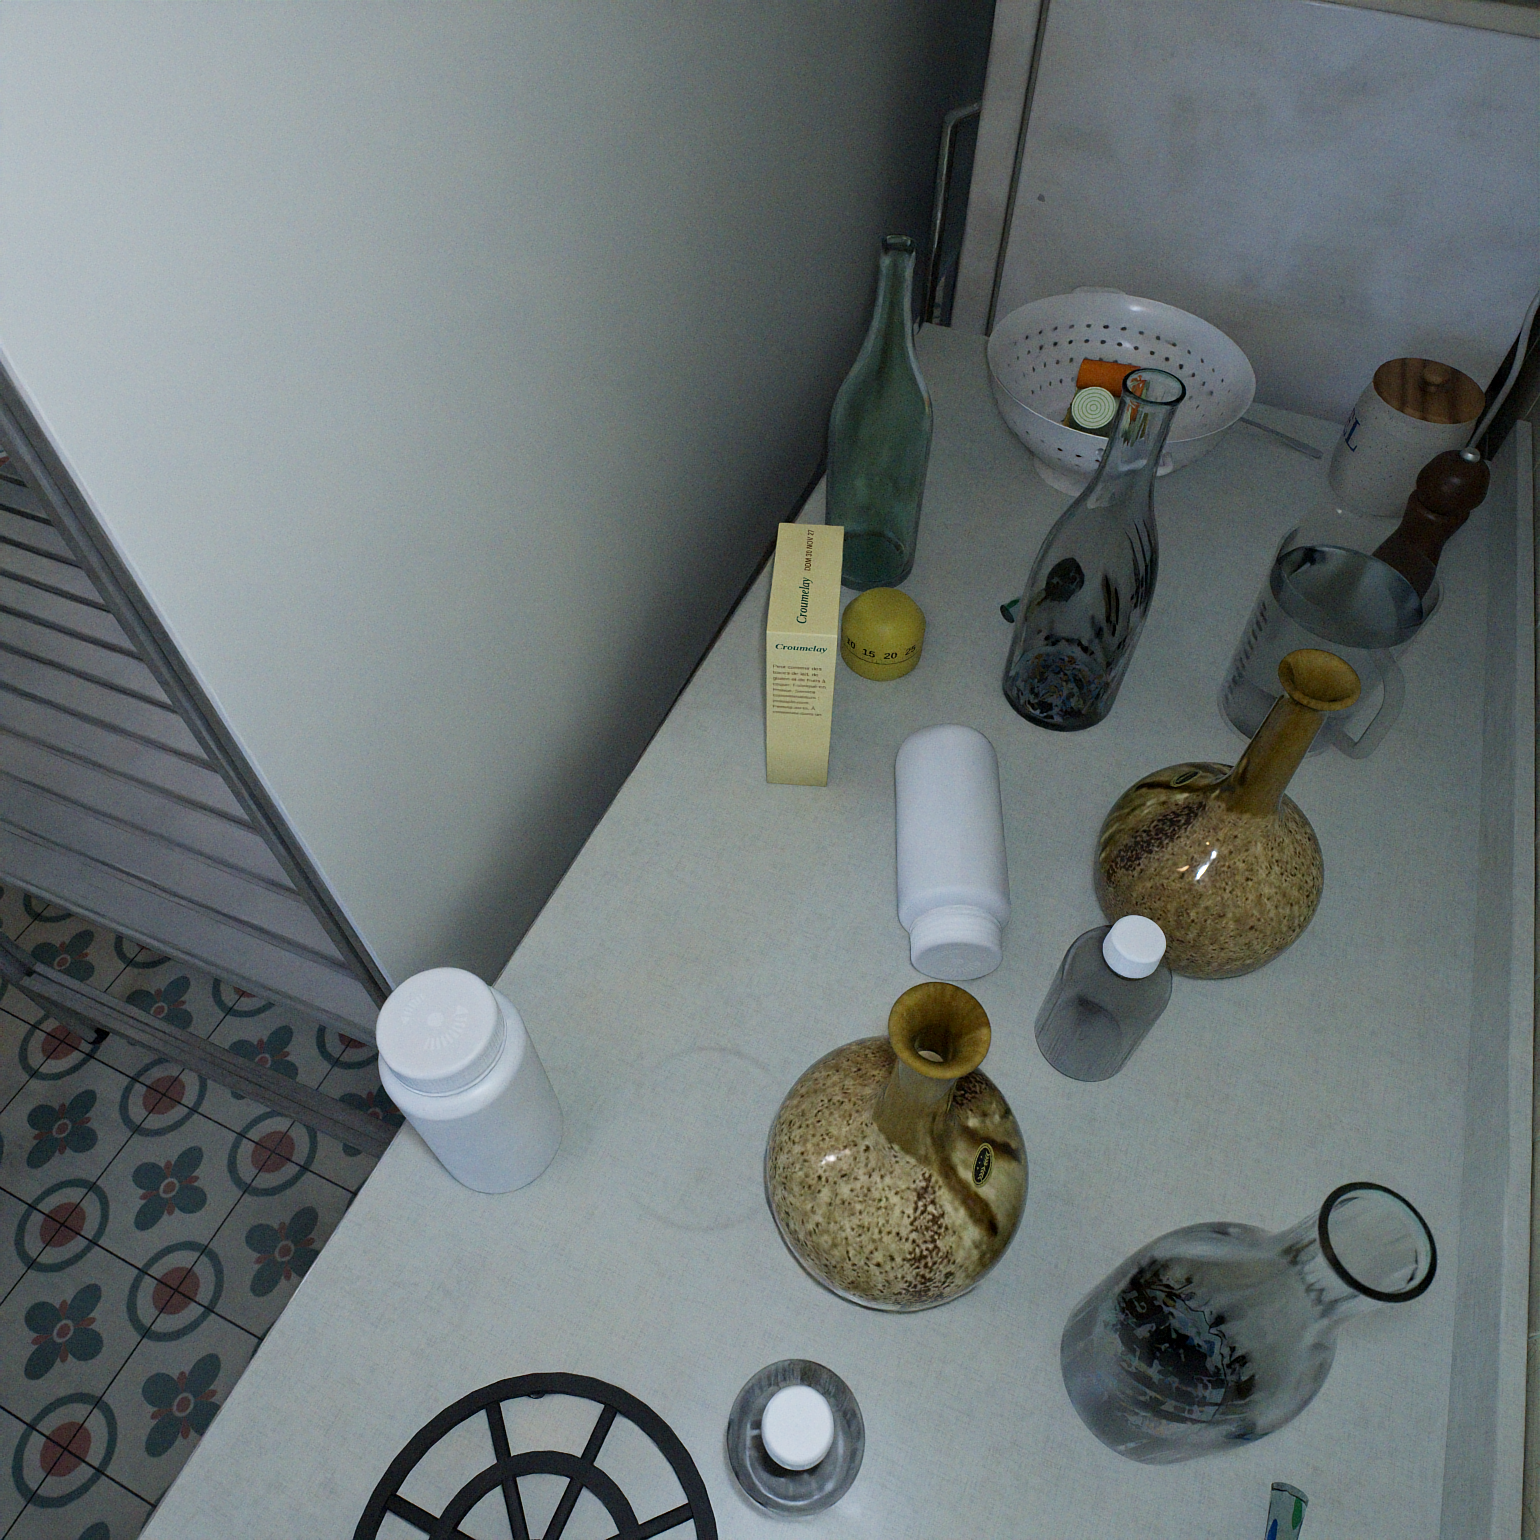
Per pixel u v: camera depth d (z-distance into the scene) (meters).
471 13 0.470
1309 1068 0.668
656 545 0.856
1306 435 1.066
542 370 0.618
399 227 0.471
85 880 0.886
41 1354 1.334
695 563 0.951
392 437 0.512
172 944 0.853
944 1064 0.424
